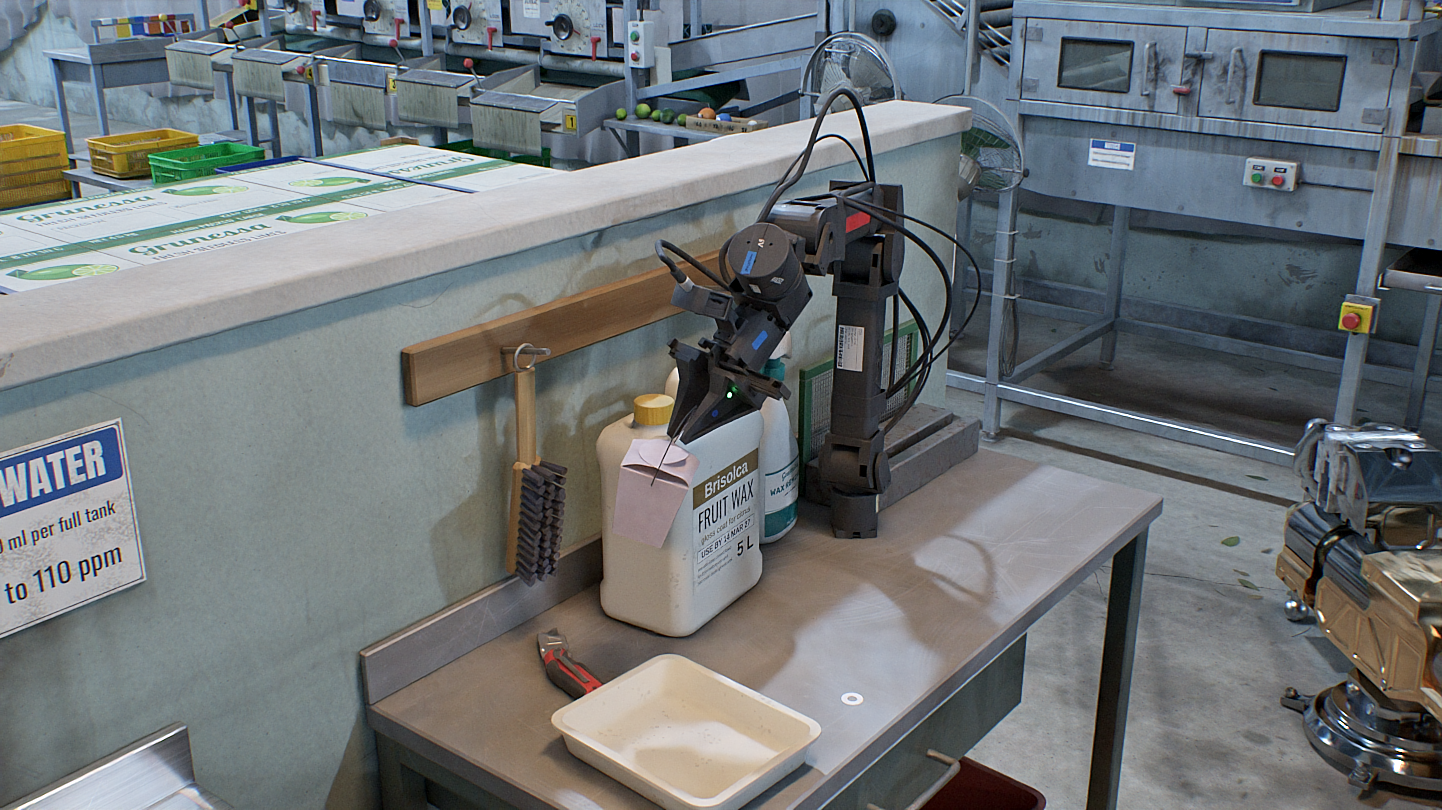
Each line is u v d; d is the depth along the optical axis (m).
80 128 9.660
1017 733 2.864
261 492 1.291
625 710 1.413
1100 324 4.846
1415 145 3.371
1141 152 3.832
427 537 1.469
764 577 1.700
